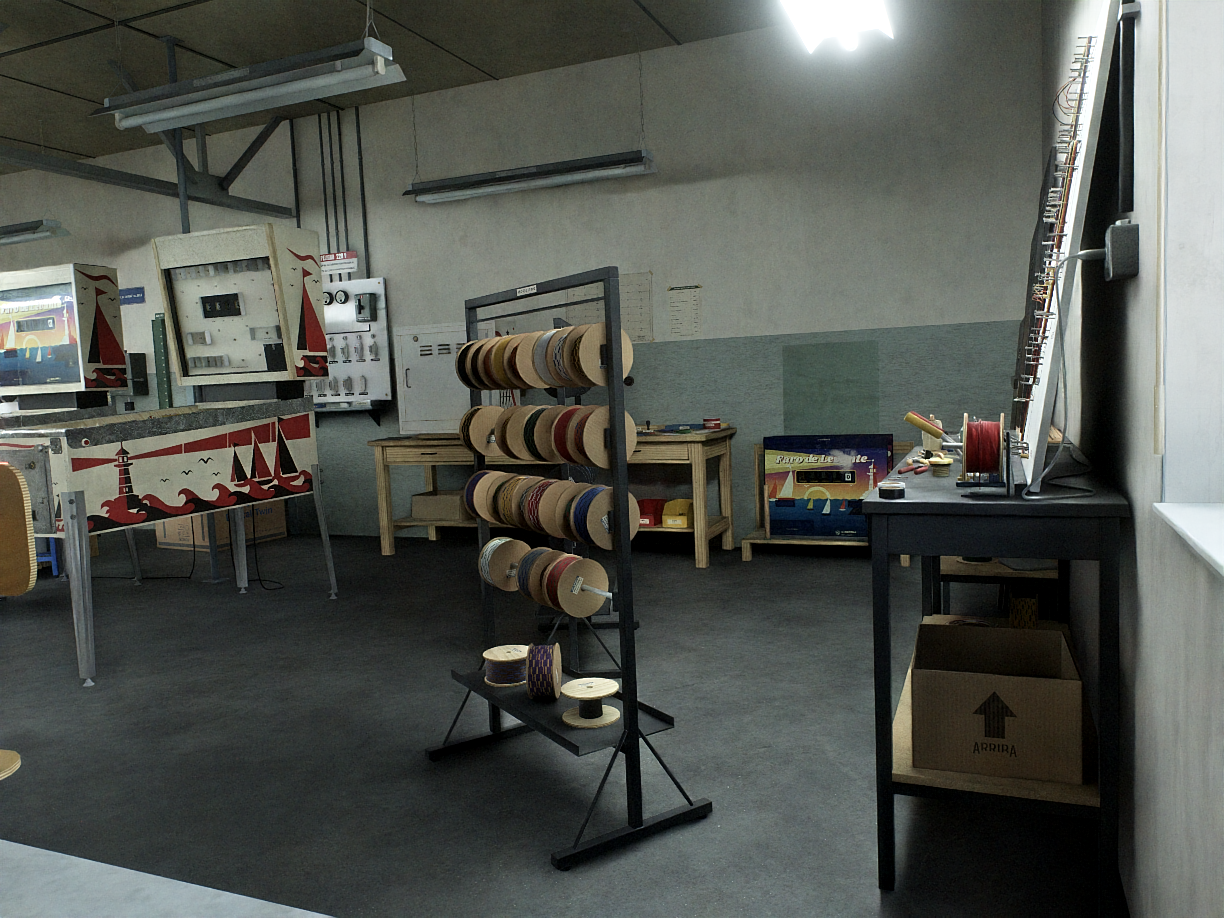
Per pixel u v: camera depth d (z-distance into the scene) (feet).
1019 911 5.628
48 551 18.120
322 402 21.544
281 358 14.021
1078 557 5.296
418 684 10.466
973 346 15.950
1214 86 4.028
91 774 8.343
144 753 8.784
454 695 10.038
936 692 5.788
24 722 9.796
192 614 14.362
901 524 5.661
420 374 18.318
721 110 17.239
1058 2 11.063
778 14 16.173
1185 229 4.122
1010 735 5.658
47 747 9.050
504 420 7.616
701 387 17.926
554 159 18.651
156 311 23.297
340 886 6.262
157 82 18.222
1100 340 6.865
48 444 10.935
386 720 9.371
